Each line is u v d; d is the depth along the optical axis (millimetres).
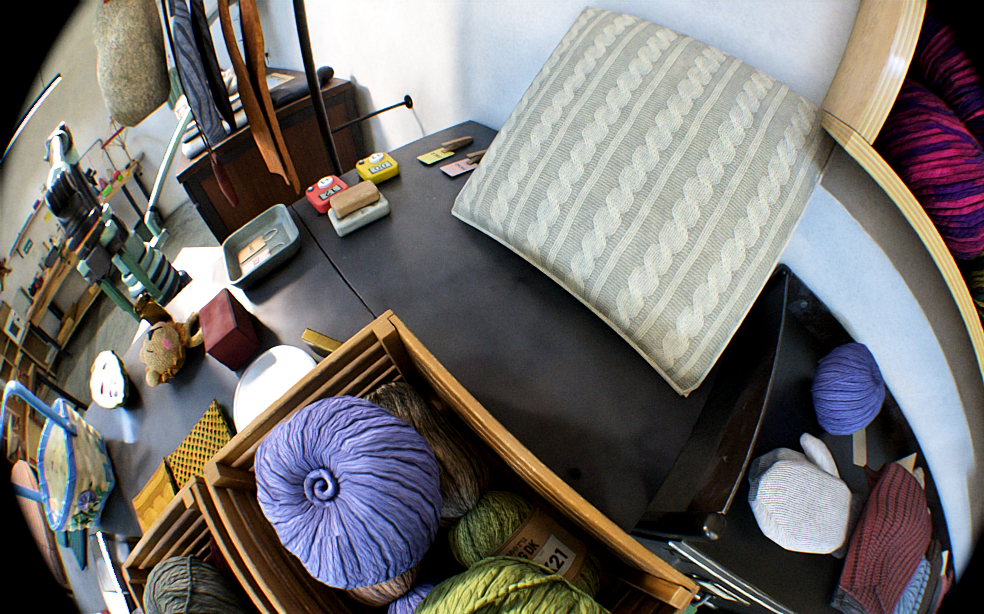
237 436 132
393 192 435
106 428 150
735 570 164
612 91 247
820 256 274
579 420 271
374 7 521
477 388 282
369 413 133
